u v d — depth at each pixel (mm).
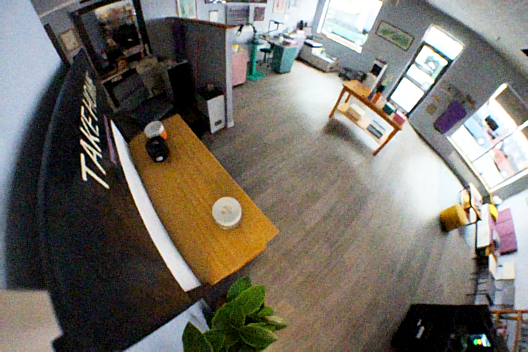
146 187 444
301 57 4421
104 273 67
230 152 2304
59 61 159
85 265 56
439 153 3200
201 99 2029
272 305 1452
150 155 456
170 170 480
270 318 852
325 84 3723
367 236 1896
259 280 1572
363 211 2068
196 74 2306
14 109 56
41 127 97
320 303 1481
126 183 212
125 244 114
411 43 2301
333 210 2035
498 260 1269
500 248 1321
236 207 387
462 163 2635
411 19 1913
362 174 2381
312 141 2579
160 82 2606
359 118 2613
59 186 62
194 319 938
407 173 2563
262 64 3902
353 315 1406
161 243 293
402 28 2228
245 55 2619
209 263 370
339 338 1273
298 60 4402
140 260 122
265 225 431
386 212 2096
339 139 2696
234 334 524
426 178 2600
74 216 67
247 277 1142
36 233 59
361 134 2875
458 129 2448
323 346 1231
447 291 1464
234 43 3229
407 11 1846
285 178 2190
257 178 2147
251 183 2105
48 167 57
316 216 1975
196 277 352
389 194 2261
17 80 57
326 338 1278
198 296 217
